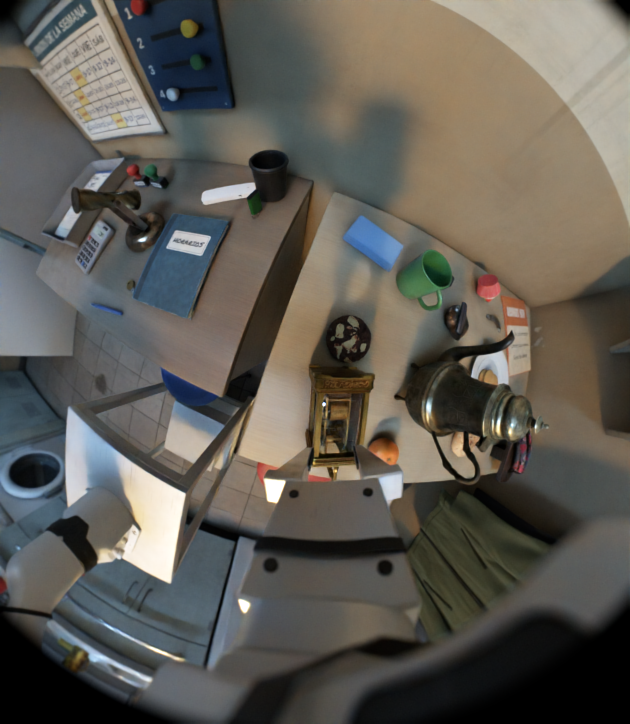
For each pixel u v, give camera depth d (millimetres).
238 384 952
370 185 353
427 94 136
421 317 351
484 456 305
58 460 389
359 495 70
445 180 261
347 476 272
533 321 425
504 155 154
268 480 95
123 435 753
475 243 365
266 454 266
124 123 217
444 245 404
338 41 101
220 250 327
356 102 187
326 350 316
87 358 803
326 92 182
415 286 302
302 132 269
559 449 193
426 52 83
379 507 58
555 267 255
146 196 332
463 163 210
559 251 216
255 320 378
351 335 305
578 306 258
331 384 210
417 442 299
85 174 281
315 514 59
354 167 321
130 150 323
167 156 361
